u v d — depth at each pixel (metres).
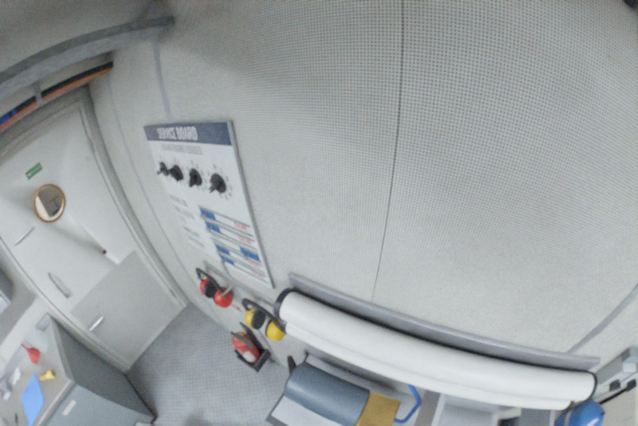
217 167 0.469
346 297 0.521
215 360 1.507
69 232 0.835
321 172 0.365
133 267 1.337
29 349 0.411
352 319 0.500
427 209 0.313
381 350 0.440
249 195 0.488
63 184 0.753
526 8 0.109
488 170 0.239
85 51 0.190
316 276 0.543
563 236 0.215
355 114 0.285
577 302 0.237
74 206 0.850
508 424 0.573
